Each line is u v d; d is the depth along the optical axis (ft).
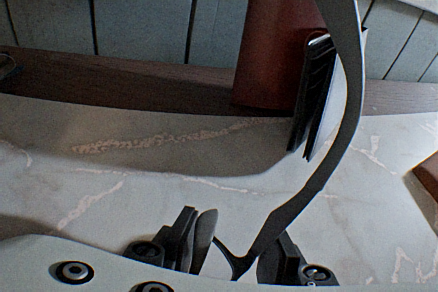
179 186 0.429
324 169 0.166
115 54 0.768
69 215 0.321
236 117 0.624
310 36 0.596
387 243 0.371
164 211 0.380
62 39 0.703
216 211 0.308
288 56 0.620
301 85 0.466
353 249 0.361
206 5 0.713
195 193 0.424
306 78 0.457
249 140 0.567
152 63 0.754
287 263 0.199
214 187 0.444
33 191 0.330
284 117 0.660
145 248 0.195
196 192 0.426
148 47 0.771
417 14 0.840
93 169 0.409
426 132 0.712
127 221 0.346
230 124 0.599
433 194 0.474
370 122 0.709
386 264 0.331
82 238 0.298
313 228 0.396
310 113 0.505
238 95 0.647
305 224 0.402
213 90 0.710
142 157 0.464
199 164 0.482
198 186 0.438
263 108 0.688
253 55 0.619
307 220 0.410
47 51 0.675
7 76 0.524
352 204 0.451
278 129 0.616
